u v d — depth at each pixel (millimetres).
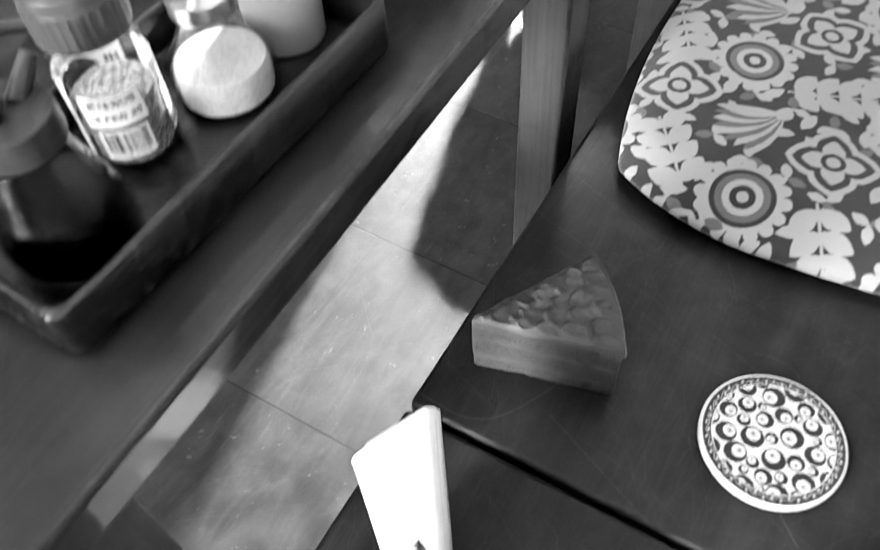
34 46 445
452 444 592
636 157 709
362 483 418
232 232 365
